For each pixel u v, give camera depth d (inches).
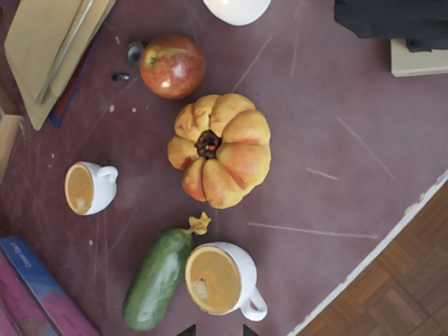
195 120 13.84
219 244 13.53
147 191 18.04
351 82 11.35
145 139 17.79
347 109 11.56
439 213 34.18
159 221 17.70
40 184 24.81
